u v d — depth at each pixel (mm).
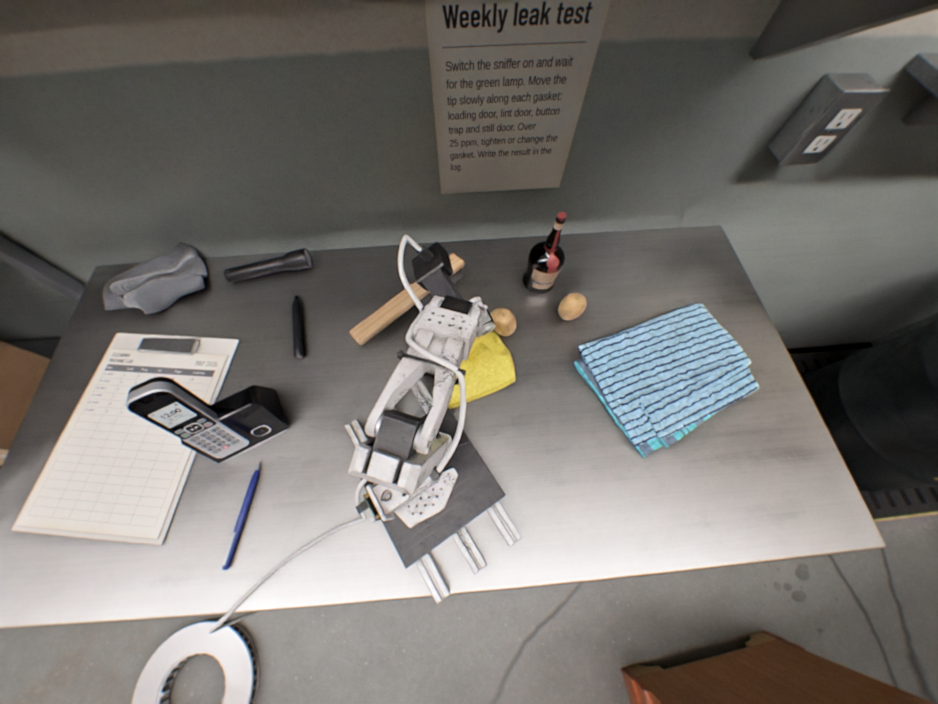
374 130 505
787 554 459
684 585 1189
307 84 443
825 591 1176
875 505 1185
